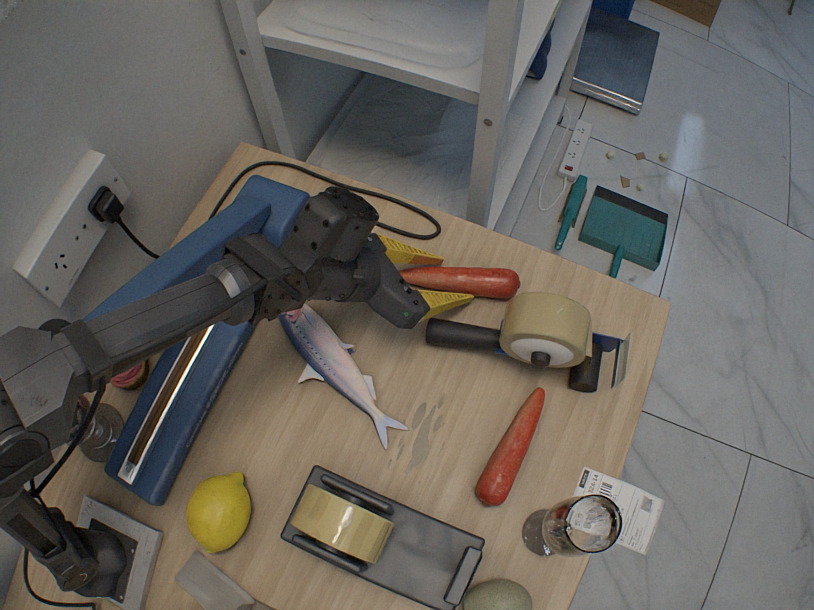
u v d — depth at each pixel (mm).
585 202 1732
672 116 1881
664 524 1354
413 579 625
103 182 616
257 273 489
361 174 1142
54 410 330
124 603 605
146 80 654
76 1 470
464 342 727
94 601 616
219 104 835
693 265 1647
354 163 1153
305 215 526
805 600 1224
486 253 816
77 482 684
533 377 745
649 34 1949
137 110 664
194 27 693
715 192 1754
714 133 1856
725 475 1397
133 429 677
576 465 699
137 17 580
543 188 1752
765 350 1536
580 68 1858
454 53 728
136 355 387
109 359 373
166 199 807
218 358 715
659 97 1917
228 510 617
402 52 733
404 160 1155
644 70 1864
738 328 1565
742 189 1761
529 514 676
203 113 807
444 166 1148
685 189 1756
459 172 1142
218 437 715
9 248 531
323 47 754
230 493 628
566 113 1874
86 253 632
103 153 636
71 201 575
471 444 712
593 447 707
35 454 333
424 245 821
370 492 667
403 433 718
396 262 730
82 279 685
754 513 1348
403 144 1171
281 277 486
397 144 1171
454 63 724
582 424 719
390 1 767
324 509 555
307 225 526
